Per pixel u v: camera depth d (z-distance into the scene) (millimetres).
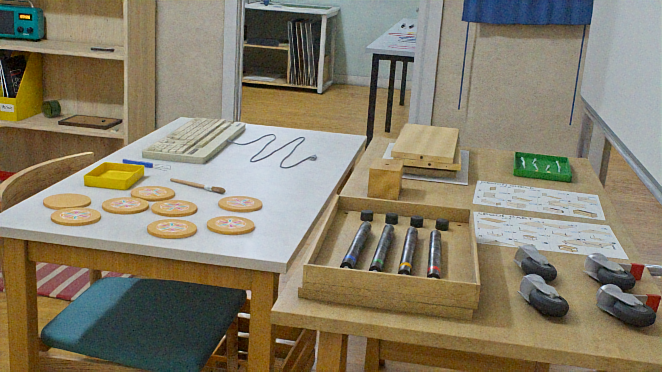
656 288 1458
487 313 1308
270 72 8311
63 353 2619
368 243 1498
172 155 2067
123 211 1653
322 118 6500
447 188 1997
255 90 7537
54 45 3737
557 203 1932
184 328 1851
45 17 3888
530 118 3636
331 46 7999
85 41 3884
